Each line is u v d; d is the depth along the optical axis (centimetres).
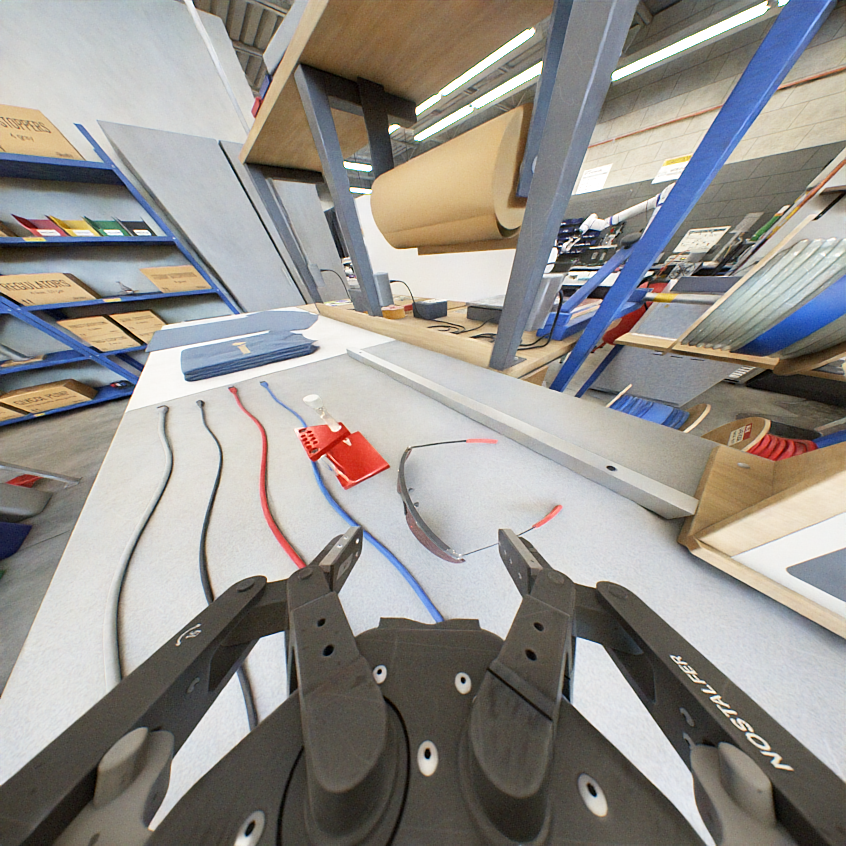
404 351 60.9
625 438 29.2
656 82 260.8
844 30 190.9
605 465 22.8
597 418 32.9
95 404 202.5
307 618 5.7
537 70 219.4
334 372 51.7
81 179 141.9
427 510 22.4
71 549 21.0
